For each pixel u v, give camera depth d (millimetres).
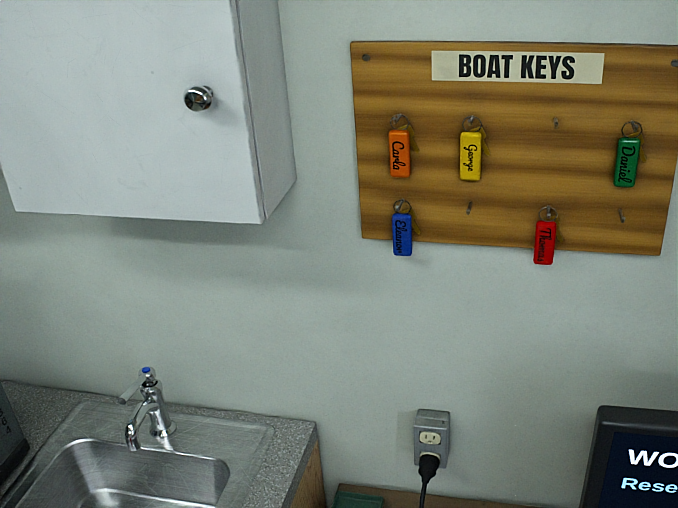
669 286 1013
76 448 1279
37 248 1244
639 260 1003
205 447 1248
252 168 891
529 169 955
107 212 977
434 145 967
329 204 1067
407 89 935
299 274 1147
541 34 873
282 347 1236
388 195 1022
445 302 1113
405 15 899
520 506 1288
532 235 1005
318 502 1352
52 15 840
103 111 894
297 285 1159
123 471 1297
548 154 938
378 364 1208
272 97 933
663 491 950
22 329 1364
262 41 883
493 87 908
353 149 1012
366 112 964
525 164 952
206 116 867
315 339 1210
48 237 1225
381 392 1240
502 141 943
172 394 1362
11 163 970
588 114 898
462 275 1081
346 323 1177
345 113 986
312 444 1282
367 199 1033
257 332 1231
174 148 900
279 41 941
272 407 1319
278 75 948
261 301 1193
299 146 1028
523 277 1059
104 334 1318
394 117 914
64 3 828
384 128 970
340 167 1031
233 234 1134
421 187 1004
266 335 1230
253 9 846
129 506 1288
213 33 809
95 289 1264
